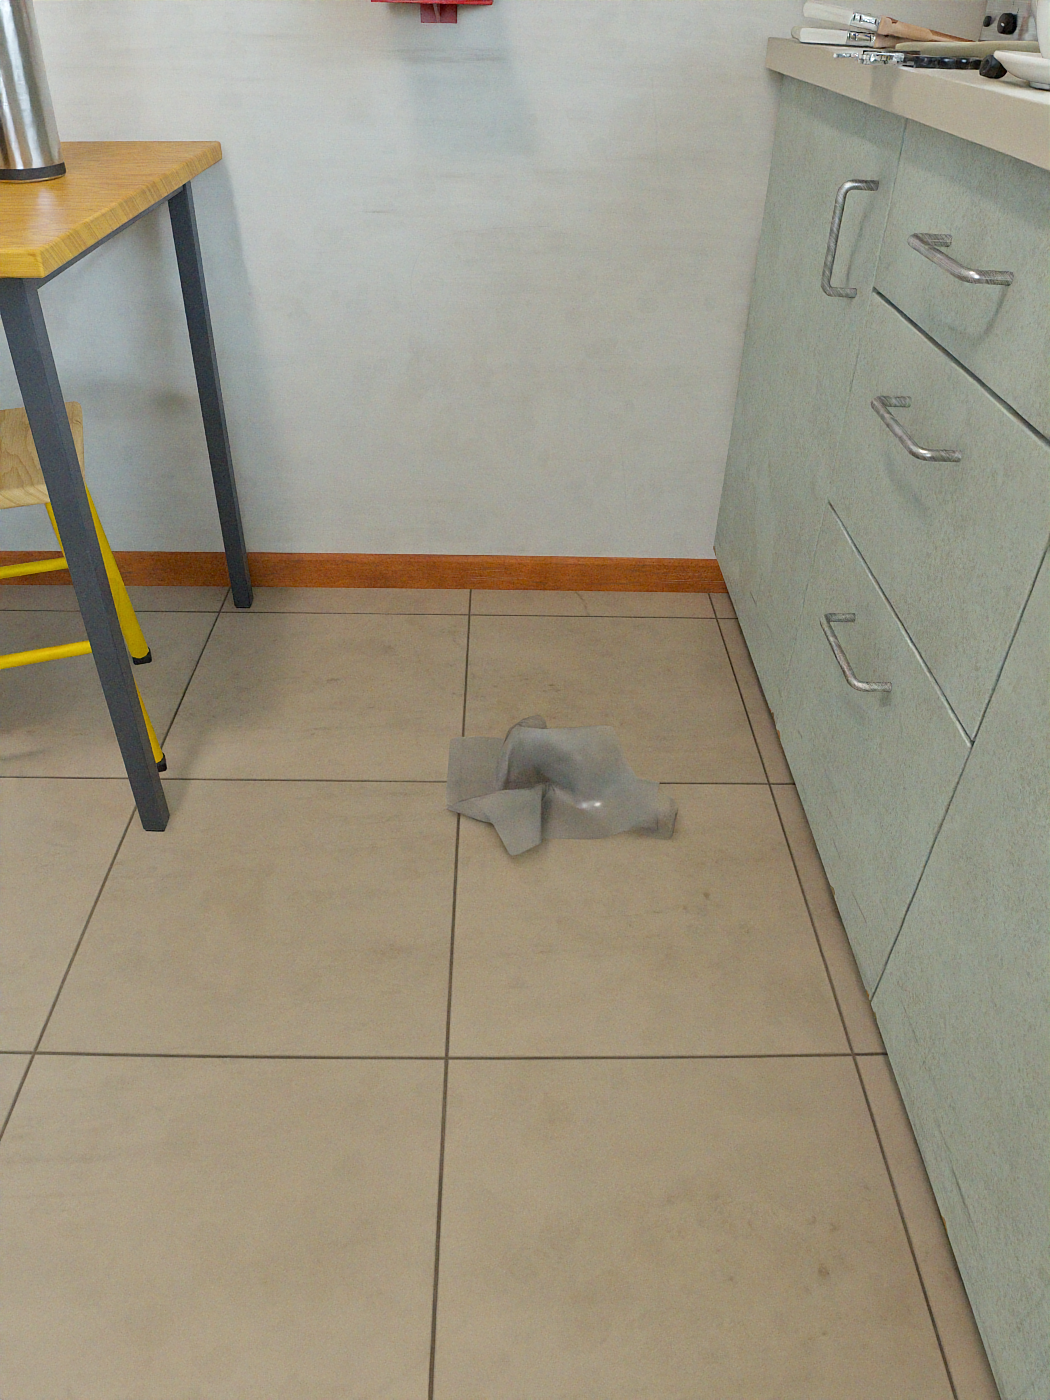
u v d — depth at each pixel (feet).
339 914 3.993
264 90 4.448
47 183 3.586
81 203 3.279
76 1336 2.706
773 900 4.121
